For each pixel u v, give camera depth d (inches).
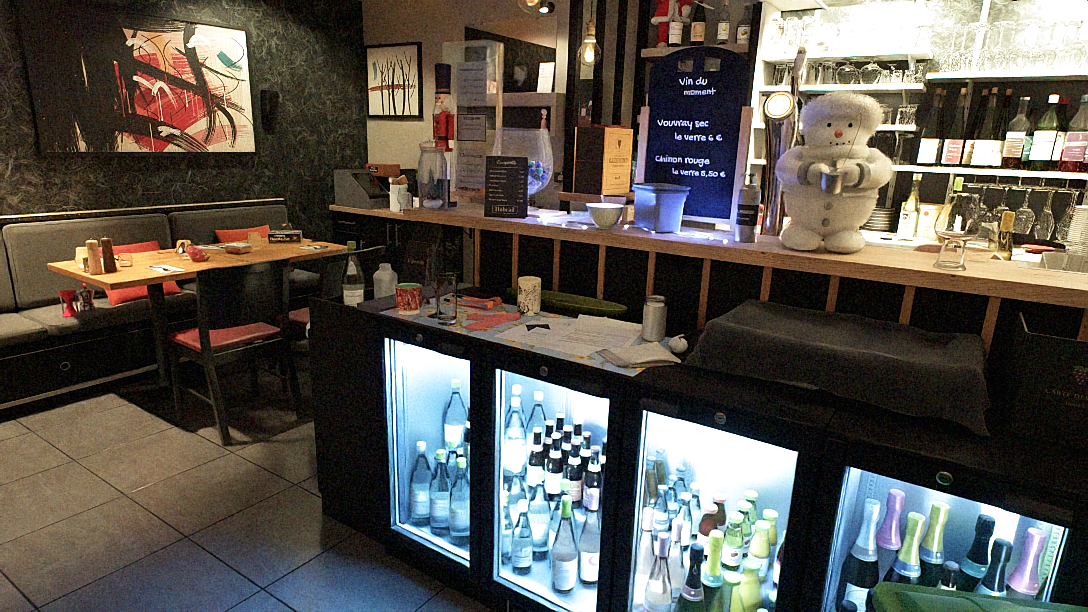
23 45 133.35
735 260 69.70
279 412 133.62
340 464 93.50
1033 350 48.87
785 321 66.31
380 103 205.47
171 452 115.79
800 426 52.04
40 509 97.46
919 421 52.81
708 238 74.82
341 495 94.94
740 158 77.82
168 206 160.89
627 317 81.29
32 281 137.36
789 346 57.53
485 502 74.47
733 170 78.89
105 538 91.10
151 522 95.12
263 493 103.65
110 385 142.30
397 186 190.22
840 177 63.53
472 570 78.14
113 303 143.15
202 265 132.52
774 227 80.79
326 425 93.54
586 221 88.21
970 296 61.83
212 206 170.22
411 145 202.75
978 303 61.57
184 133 163.35
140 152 155.18
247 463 112.80
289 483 106.83
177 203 166.14
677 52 79.89
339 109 202.32
